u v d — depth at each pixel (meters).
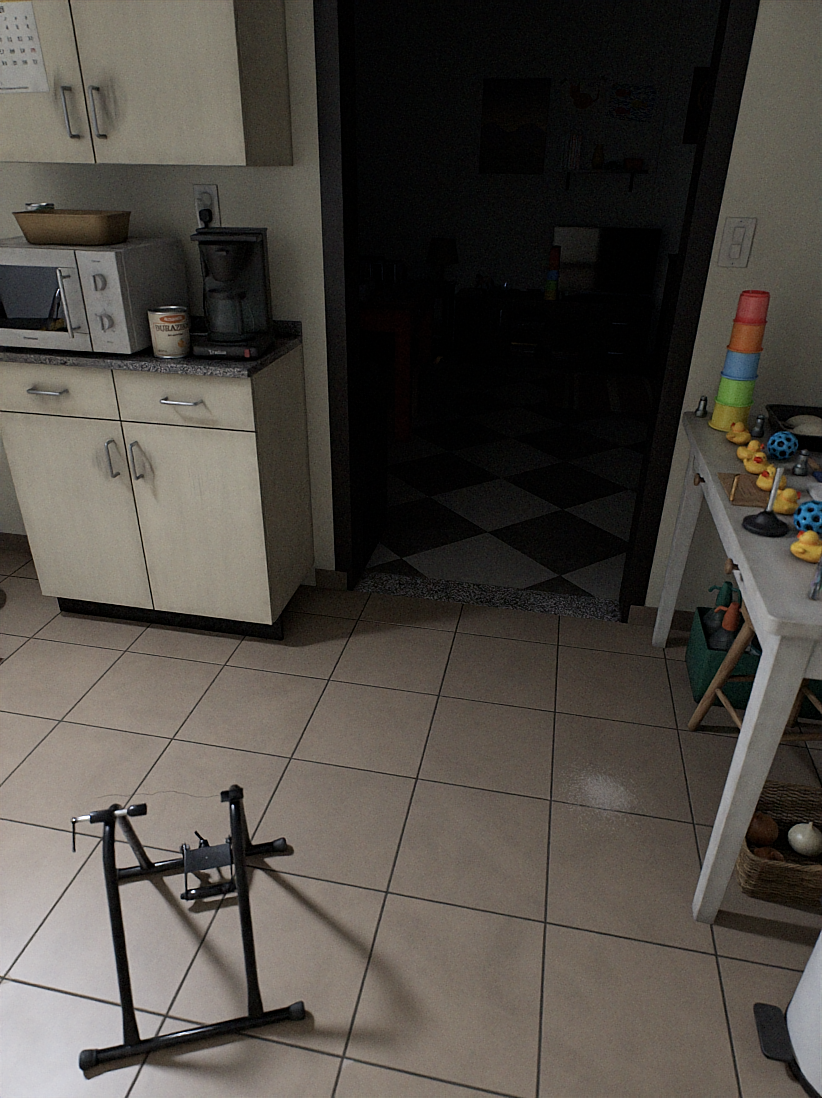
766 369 2.043
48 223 1.902
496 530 3.111
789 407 1.990
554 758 1.926
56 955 1.435
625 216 5.296
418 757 1.923
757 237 1.903
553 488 3.519
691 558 2.343
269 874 1.603
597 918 1.520
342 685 2.182
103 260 1.850
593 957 1.445
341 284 2.169
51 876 1.592
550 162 5.237
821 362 2.007
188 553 2.217
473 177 5.380
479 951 1.453
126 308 1.910
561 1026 1.329
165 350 1.965
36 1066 1.260
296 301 2.222
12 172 2.218
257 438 2.006
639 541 2.348
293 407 2.253
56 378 2.034
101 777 1.847
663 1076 1.258
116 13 1.670
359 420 2.495
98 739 1.967
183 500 2.133
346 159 2.056
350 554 2.590
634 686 2.195
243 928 1.288
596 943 1.471
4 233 2.311
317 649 2.340
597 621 2.504
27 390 2.030
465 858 1.646
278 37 1.860
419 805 1.780
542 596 2.643
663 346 2.183
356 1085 1.240
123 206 2.197
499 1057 1.282
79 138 1.812
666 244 5.325
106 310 1.910
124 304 1.899
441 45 5.049
